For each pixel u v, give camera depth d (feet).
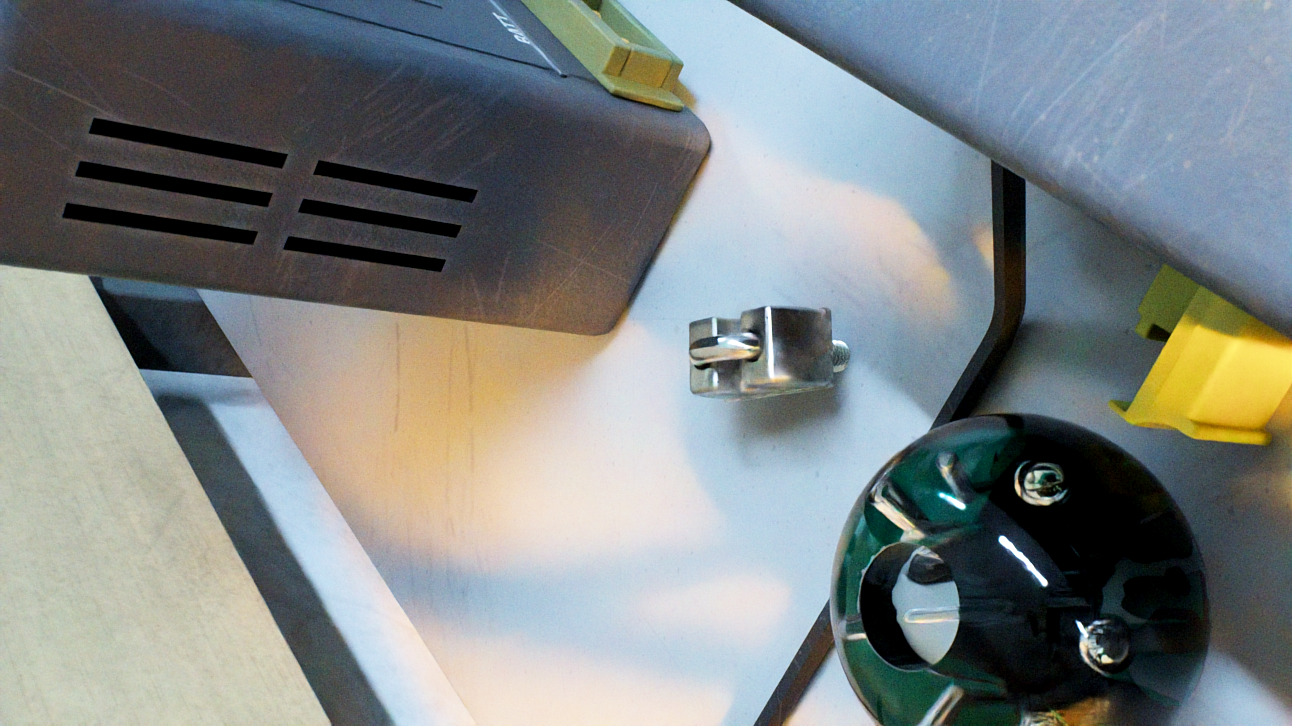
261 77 1.083
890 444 1.168
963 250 1.129
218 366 2.336
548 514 1.514
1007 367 1.088
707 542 1.324
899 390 1.166
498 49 1.247
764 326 1.143
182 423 2.304
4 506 1.524
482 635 1.588
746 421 1.298
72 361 1.844
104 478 1.642
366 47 1.121
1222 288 0.582
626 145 1.298
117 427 1.747
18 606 1.395
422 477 1.711
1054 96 0.638
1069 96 0.632
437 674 1.982
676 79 1.345
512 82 1.208
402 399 1.762
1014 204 0.989
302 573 2.068
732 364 1.193
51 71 1.002
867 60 0.730
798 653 1.195
